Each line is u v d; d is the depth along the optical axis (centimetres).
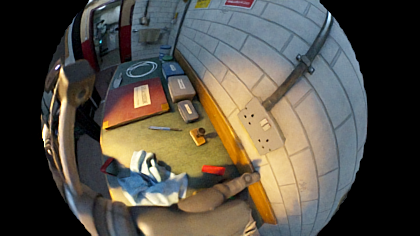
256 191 24.8
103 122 21.4
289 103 15.3
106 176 14.1
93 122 34.3
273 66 16.1
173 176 24.6
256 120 21.7
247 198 5.9
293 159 14.8
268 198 20.7
